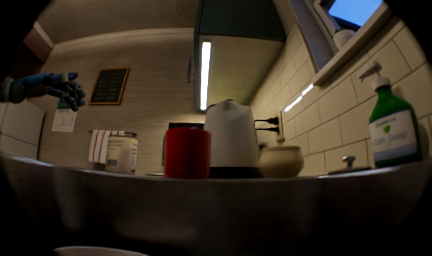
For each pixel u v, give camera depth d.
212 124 0.493
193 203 0.239
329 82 0.409
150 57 1.612
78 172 0.235
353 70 0.314
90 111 1.409
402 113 0.153
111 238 0.203
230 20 0.661
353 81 0.319
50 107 1.386
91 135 1.347
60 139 1.305
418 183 0.079
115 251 0.163
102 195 0.230
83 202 0.219
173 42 1.685
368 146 0.277
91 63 1.563
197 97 1.222
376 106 0.199
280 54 0.717
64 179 0.215
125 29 1.638
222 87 1.079
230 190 0.250
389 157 0.164
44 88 0.412
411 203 0.079
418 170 0.083
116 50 1.625
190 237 0.219
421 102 0.154
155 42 1.675
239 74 0.933
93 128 1.366
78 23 1.371
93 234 0.201
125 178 0.244
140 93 1.490
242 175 0.417
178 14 1.508
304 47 0.515
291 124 0.633
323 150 0.432
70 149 1.290
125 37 1.687
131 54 1.614
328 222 0.186
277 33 0.656
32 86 0.346
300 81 0.564
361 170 0.197
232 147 0.450
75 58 1.577
